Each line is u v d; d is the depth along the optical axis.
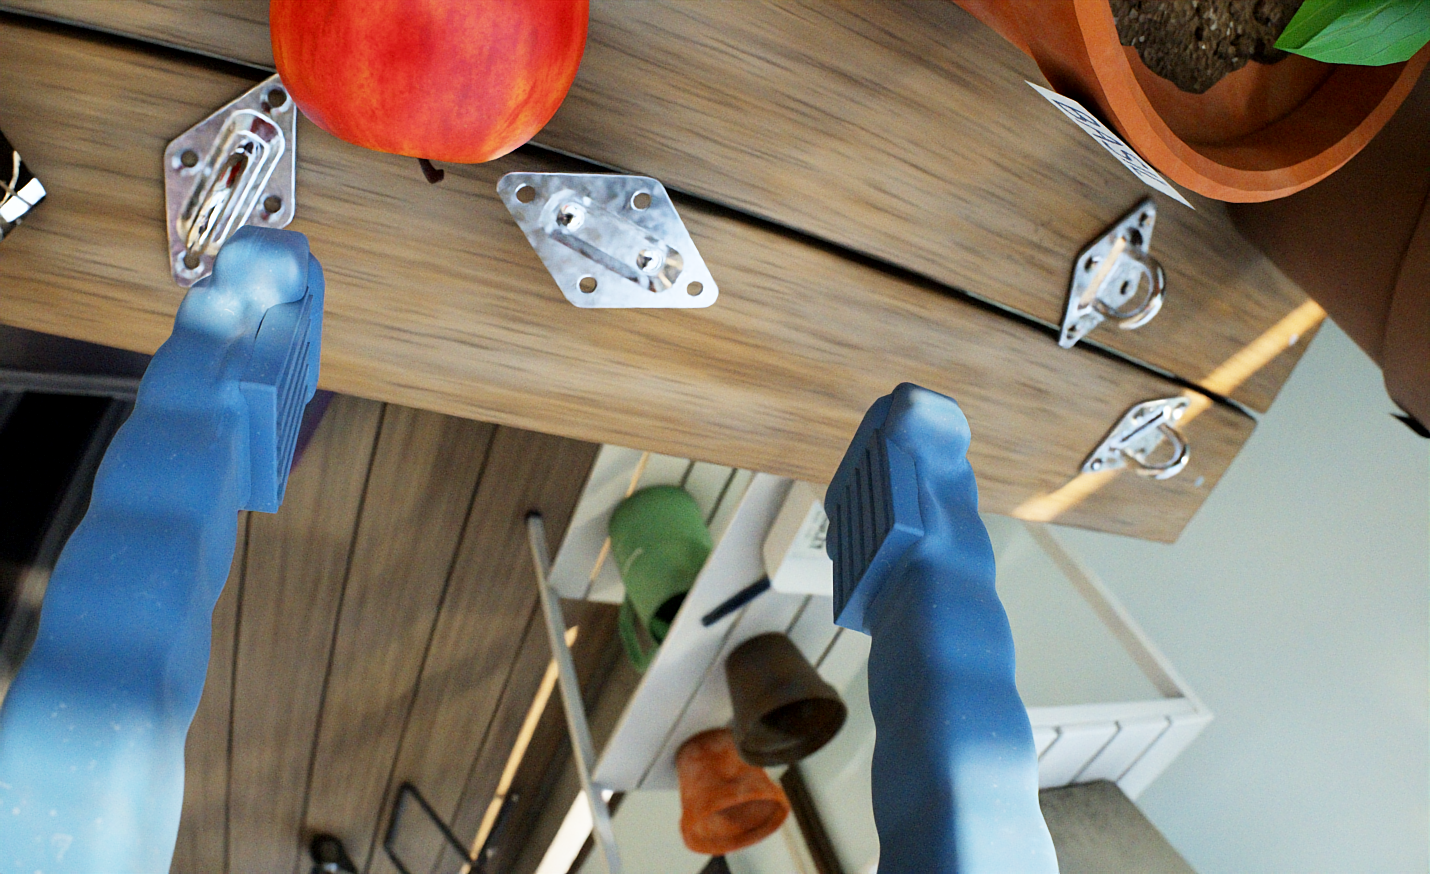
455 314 0.242
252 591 1.167
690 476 1.072
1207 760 0.541
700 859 1.146
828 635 0.828
